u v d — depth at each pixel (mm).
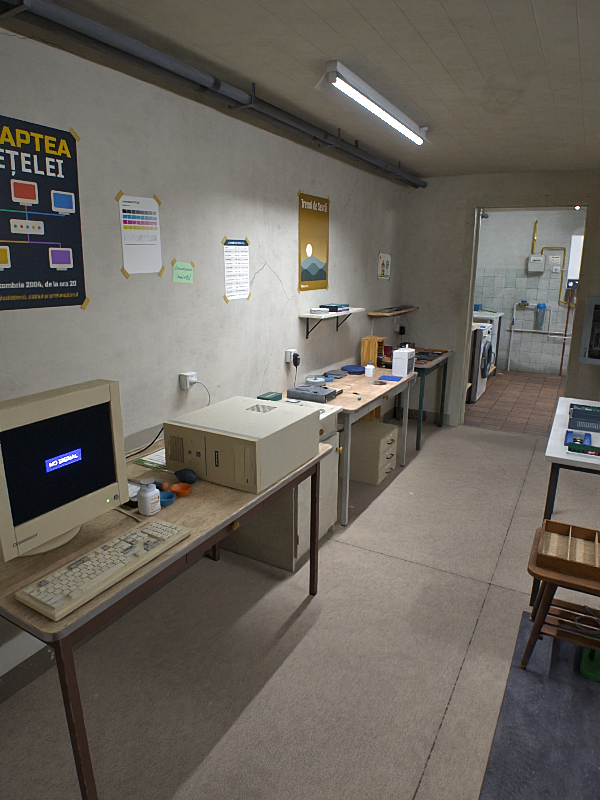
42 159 1629
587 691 1813
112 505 1476
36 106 1584
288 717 1728
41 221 1660
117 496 1483
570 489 3550
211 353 2542
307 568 2615
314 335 3480
